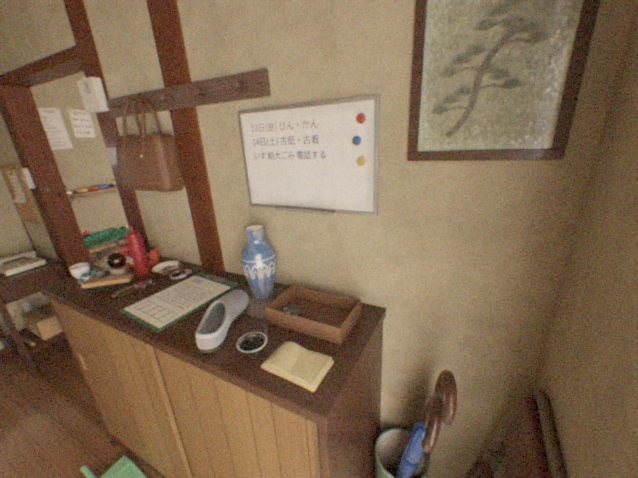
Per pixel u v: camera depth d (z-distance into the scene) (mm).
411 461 792
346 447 718
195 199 1133
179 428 1018
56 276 1960
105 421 1374
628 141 435
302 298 944
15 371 1977
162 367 919
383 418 1046
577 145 561
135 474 1315
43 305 2301
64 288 1122
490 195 658
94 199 2521
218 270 1204
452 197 697
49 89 2178
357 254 875
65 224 1943
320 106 768
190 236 1238
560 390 567
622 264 405
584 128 549
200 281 1108
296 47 759
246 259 906
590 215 539
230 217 1084
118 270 1209
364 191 787
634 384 342
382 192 776
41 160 1798
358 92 722
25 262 1922
